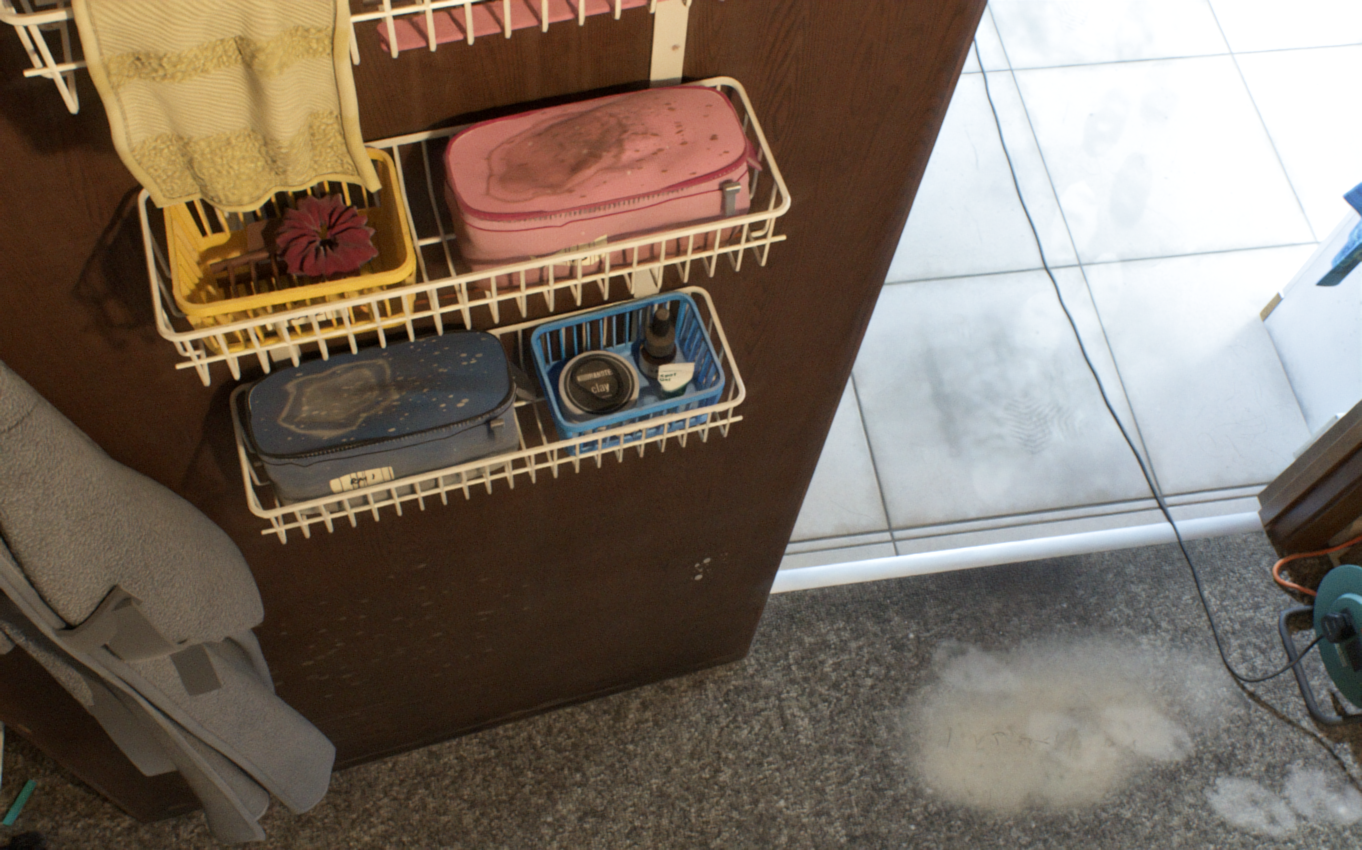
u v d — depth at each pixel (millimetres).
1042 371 2595
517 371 1103
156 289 819
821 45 943
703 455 1495
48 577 940
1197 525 2461
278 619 1541
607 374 1141
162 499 1102
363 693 1853
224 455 1187
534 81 888
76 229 881
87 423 1080
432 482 1092
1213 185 2840
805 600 2342
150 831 2086
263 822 2105
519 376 1105
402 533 1439
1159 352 2635
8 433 845
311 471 1033
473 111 895
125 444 1124
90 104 792
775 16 902
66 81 772
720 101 889
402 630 1688
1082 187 2811
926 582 2374
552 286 876
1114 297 2688
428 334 1067
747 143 876
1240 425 2571
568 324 1129
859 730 2242
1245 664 2347
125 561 1015
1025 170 2821
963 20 966
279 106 635
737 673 2272
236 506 1276
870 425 2512
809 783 2196
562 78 893
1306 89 2986
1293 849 2204
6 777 2108
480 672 1925
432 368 1051
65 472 916
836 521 2416
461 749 2180
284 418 1027
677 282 1161
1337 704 2325
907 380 2563
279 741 1445
